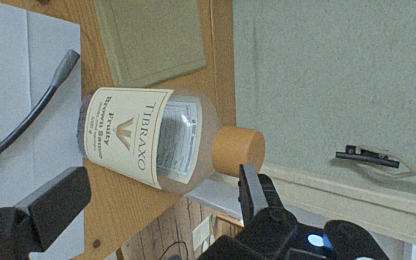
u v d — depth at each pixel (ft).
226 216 7.235
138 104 0.588
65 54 0.711
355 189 1.280
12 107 0.630
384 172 1.153
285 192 1.593
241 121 1.708
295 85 1.400
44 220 0.300
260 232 0.214
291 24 1.316
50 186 0.324
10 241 0.226
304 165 1.511
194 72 1.252
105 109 0.667
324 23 1.219
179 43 1.123
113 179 0.918
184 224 5.467
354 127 1.273
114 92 0.678
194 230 5.794
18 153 0.653
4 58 0.604
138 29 0.923
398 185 1.227
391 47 1.085
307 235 0.229
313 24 1.250
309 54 1.304
